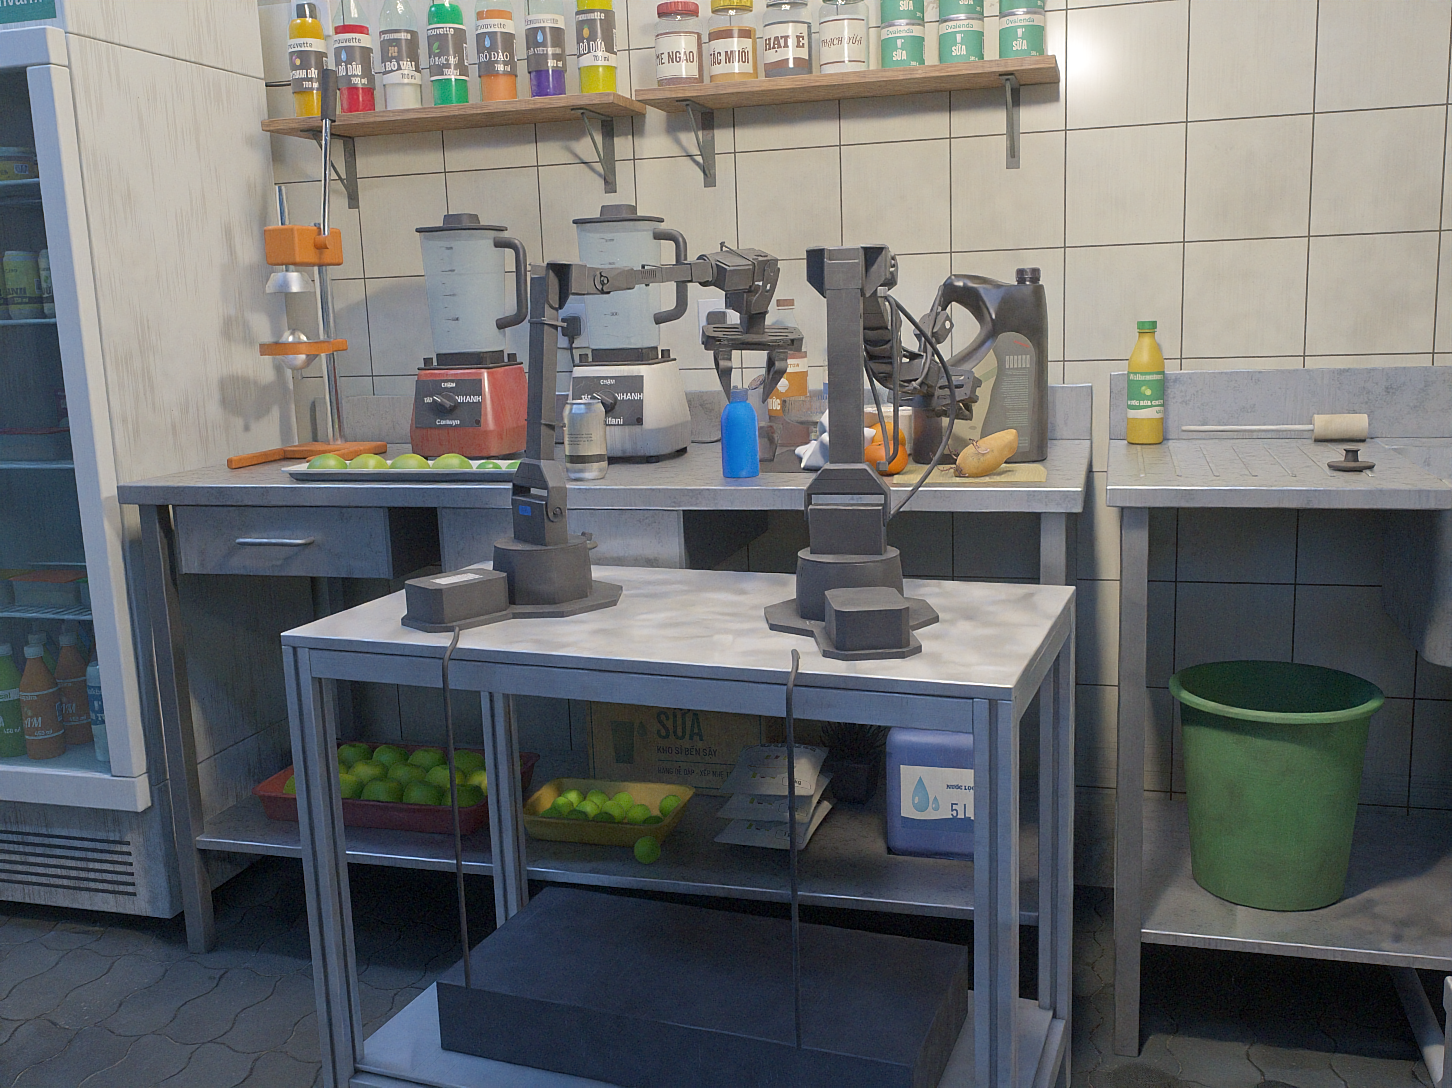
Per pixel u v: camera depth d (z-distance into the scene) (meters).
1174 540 2.418
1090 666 2.500
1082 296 2.387
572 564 1.754
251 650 2.702
